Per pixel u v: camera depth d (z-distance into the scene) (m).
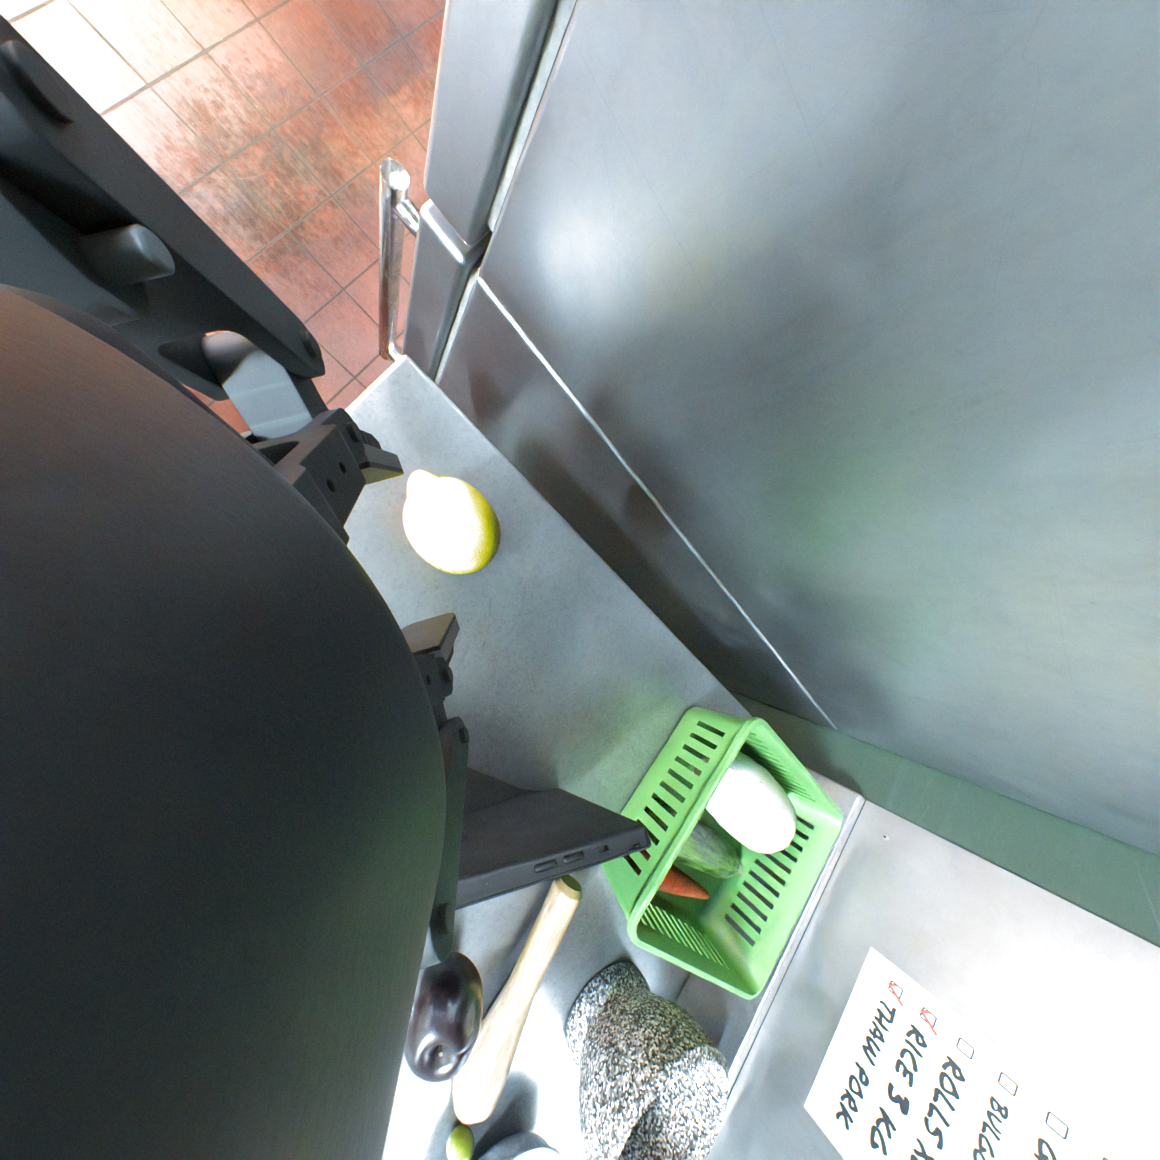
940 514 0.203
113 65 0.763
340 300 0.967
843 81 0.115
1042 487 0.166
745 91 0.128
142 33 0.776
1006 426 0.157
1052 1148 0.282
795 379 0.193
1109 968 0.310
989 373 0.147
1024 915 0.352
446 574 0.300
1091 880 0.341
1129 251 0.109
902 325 0.151
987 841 0.395
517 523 0.322
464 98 0.184
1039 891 0.355
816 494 0.241
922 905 0.397
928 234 0.129
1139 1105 0.272
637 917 0.312
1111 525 0.162
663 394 0.252
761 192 0.146
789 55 0.117
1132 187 0.101
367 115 0.956
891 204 0.128
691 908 0.467
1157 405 0.128
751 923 0.470
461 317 0.336
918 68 0.106
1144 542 0.159
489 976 0.352
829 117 0.122
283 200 0.899
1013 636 0.236
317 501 0.056
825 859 0.440
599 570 0.363
